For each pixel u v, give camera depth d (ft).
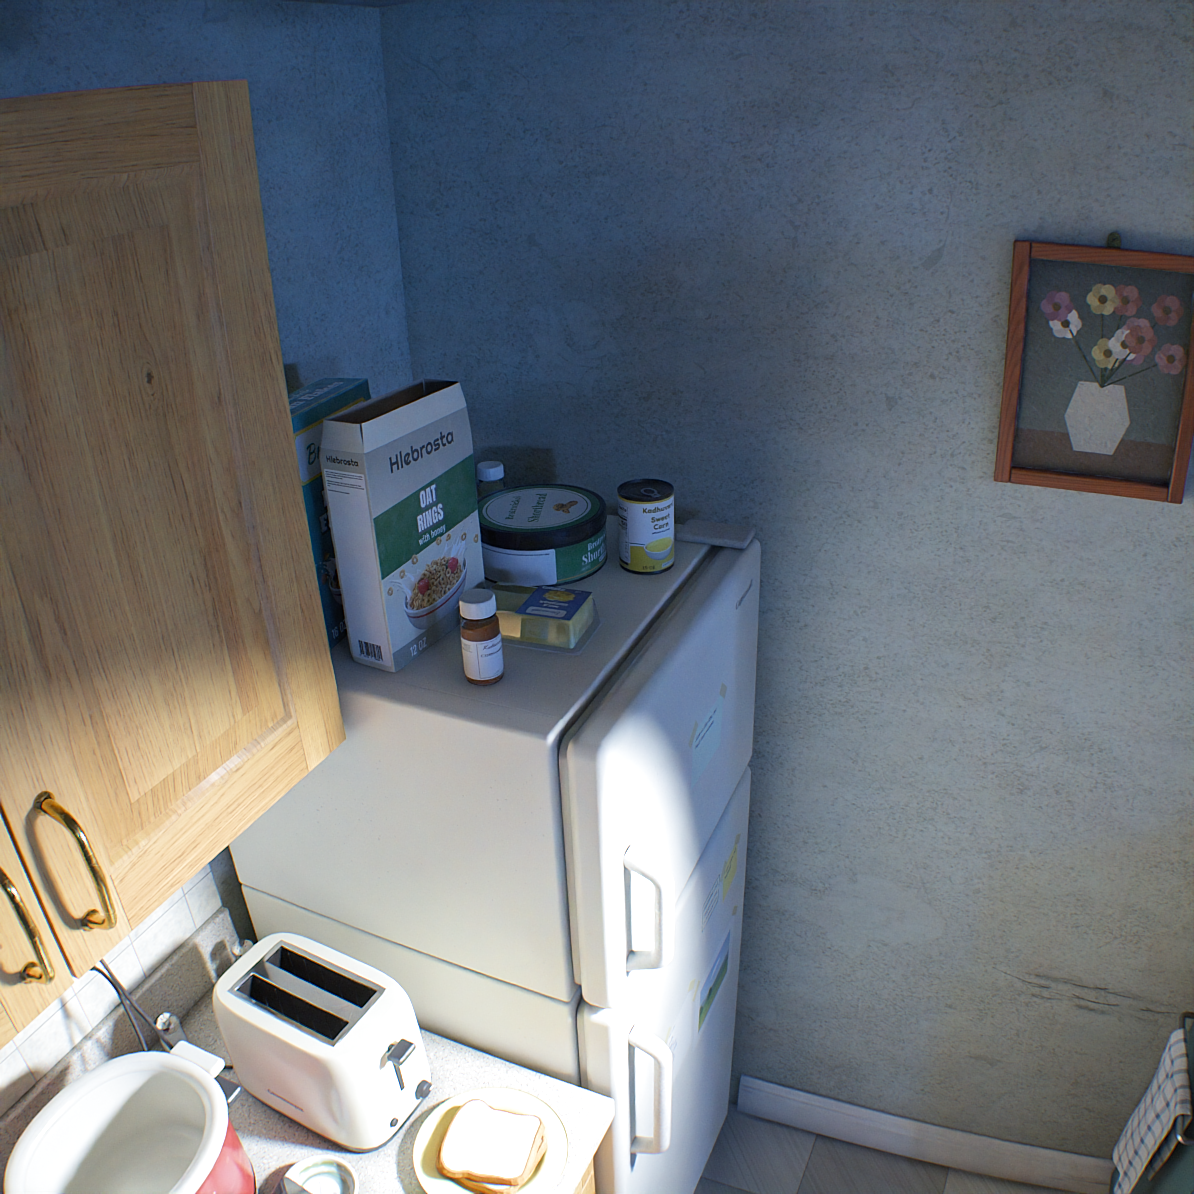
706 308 4.626
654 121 4.349
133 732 2.669
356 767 3.740
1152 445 3.966
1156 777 4.568
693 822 4.281
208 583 2.873
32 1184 2.930
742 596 4.462
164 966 4.215
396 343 5.313
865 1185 6.214
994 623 4.642
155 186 2.464
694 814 4.275
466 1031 4.205
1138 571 4.229
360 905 4.127
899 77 3.826
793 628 5.131
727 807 4.937
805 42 3.924
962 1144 6.122
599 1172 4.289
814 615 5.048
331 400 3.667
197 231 2.631
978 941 5.431
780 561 5.007
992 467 4.348
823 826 5.566
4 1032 2.300
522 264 4.933
